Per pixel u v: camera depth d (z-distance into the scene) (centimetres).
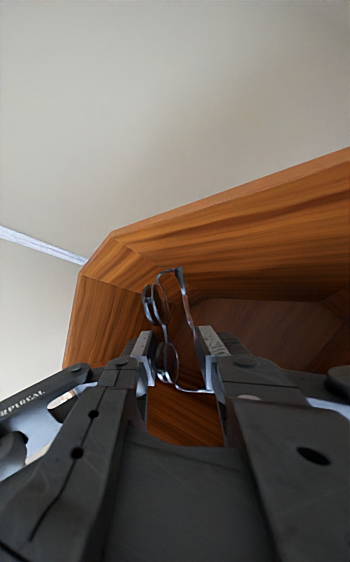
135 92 15.0
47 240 54.3
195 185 24.5
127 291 26.7
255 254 15.0
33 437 5.3
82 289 21.8
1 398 74.4
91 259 19.0
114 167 23.2
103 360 30.9
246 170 21.2
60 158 22.9
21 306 63.2
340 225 9.9
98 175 25.0
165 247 16.6
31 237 53.5
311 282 19.1
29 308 65.5
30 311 66.2
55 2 11.1
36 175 26.6
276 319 30.4
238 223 11.2
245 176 22.0
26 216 40.3
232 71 13.1
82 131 19.0
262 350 32.0
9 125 19.4
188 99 15.1
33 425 5.2
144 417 5.4
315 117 15.2
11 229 49.2
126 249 18.4
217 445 18.0
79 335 24.9
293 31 11.0
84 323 24.5
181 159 20.8
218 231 12.5
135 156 21.2
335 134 16.2
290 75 12.9
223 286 26.8
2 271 54.7
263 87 13.7
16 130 19.9
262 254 14.7
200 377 36.1
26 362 74.8
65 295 73.1
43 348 77.4
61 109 17.1
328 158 6.9
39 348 76.0
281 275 18.6
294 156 18.7
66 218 38.8
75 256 65.6
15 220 43.1
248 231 11.9
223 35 11.5
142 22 11.4
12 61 14.1
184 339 43.0
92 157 22.1
